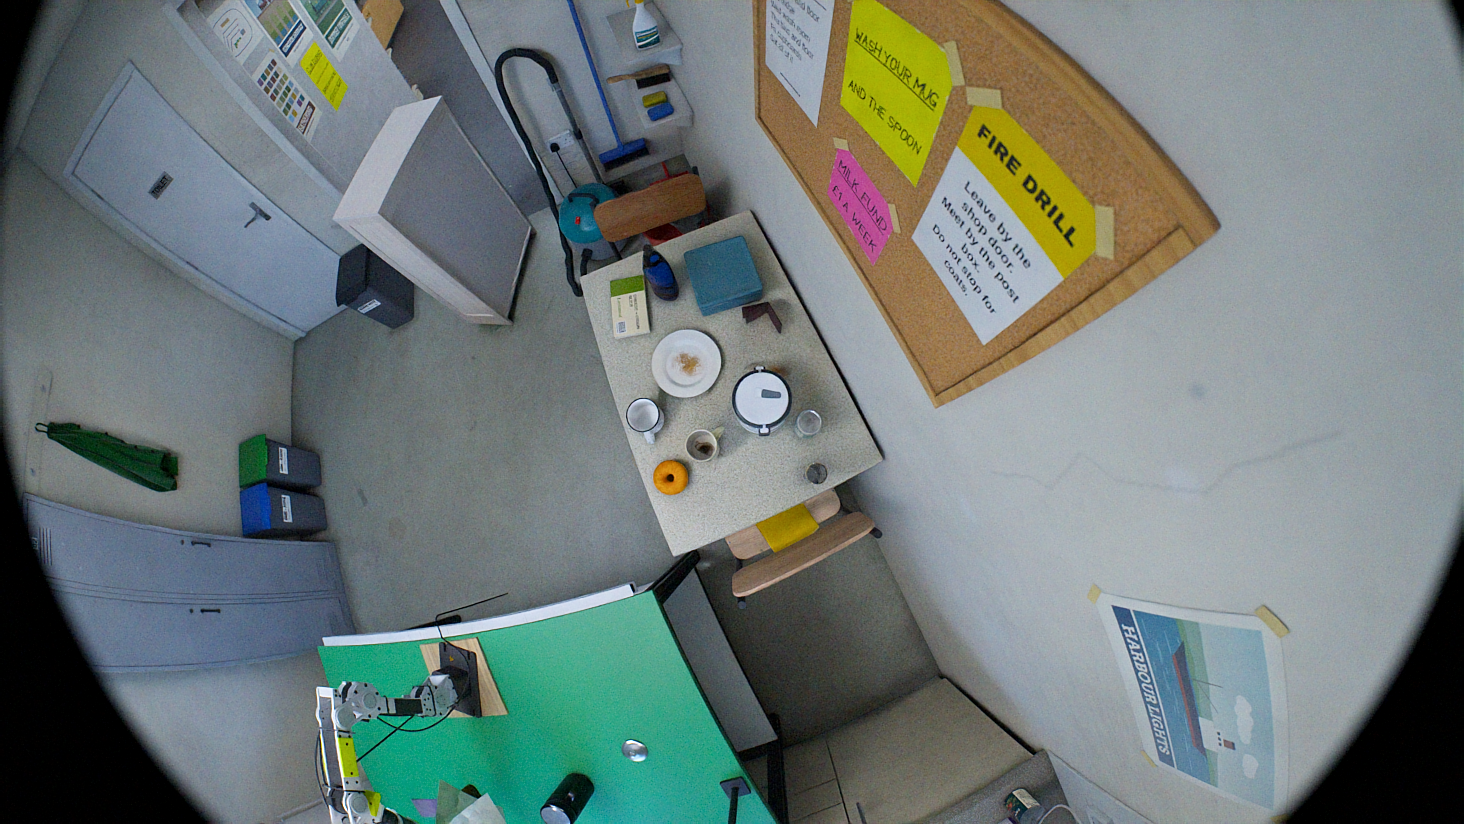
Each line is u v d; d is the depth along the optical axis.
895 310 0.705
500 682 0.701
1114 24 0.198
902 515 1.108
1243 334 0.172
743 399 1.004
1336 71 0.064
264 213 1.310
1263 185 0.136
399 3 4.152
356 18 1.922
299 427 1.757
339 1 1.696
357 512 1.563
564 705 0.688
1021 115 0.311
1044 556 0.478
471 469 1.720
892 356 0.818
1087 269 0.301
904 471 0.974
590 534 1.604
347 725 0.297
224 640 0.488
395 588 1.399
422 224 1.380
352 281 1.680
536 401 1.881
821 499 1.272
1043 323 0.377
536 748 0.613
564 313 2.089
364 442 1.749
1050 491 0.444
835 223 0.810
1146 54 0.186
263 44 1.031
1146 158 0.208
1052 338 0.363
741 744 1.011
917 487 0.922
